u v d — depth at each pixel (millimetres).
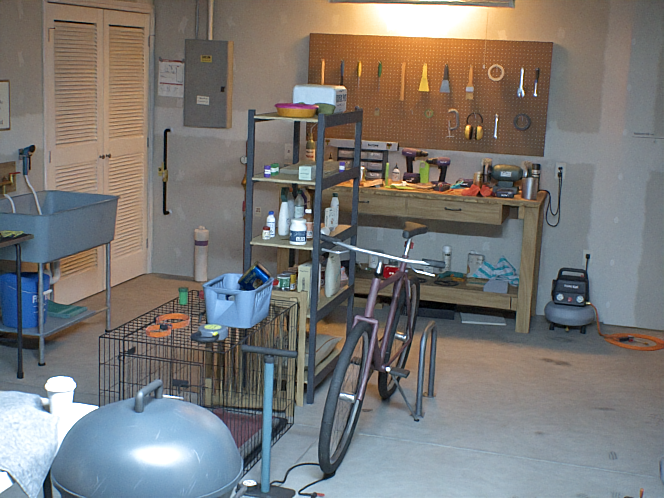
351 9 7290
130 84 7521
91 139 7014
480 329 6808
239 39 7569
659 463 4381
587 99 6933
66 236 5675
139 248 7916
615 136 6922
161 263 8075
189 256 7994
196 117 7671
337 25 7339
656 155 6769
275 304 4730
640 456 4691
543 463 4558
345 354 4063
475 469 4458
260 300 4341
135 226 7810
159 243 8050
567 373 5914
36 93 6305
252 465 4395
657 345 6572
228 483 2501
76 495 2400
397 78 7255
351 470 4388
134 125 7624
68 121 6709
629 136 6797
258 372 4992
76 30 6703
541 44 6932
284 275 5538
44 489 2843
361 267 7380
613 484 4362
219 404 5039
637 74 6715
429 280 7043
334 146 7332
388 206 6869
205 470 2446
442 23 7123
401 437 4797
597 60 6871
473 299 6823
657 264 6888
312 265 5064
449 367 5930
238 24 7551
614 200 6997
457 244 7364
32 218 5433
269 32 7494
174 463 2405
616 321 7031
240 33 7559
